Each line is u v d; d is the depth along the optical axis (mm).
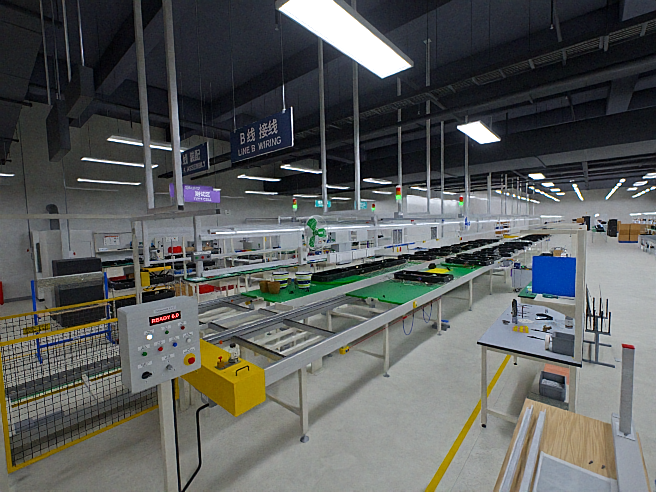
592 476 1269
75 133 8891
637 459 1281
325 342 2676
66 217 3141
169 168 10891
